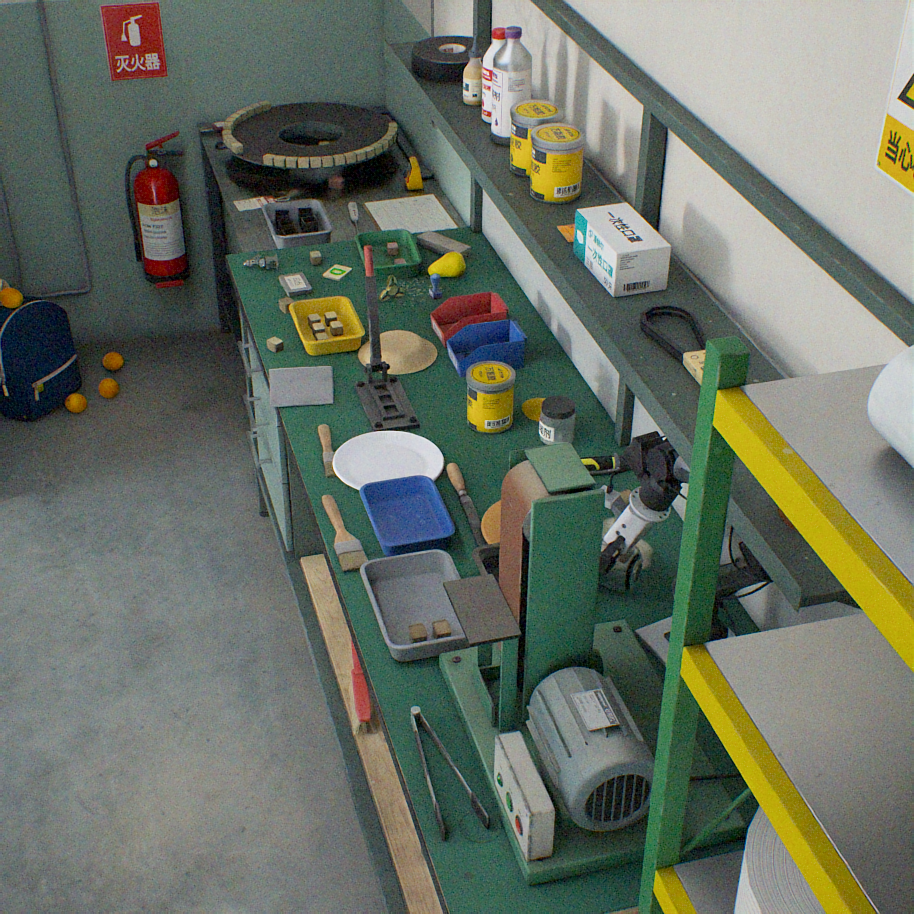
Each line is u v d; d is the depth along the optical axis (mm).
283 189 4228
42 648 3695
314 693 3558
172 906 3031
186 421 4592
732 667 1629
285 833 3191
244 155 4299
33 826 3210
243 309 3469
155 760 3372
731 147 2350
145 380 4801
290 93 4694
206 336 5052
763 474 1379
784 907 1658
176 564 3982
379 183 4268
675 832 1854
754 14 2210
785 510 1346
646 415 2859
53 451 4446
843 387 1456
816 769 1501
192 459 4412
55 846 3163
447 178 4161
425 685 2379
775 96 2182
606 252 2410
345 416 3069
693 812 2119
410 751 2256
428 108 3178
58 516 4166
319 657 3378
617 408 2946
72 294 4856
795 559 1828
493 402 2964
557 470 2055
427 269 3649
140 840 3176
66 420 4593
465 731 2292
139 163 4687
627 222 2468
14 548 4040
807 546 1851
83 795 3284
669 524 2753
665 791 1802
